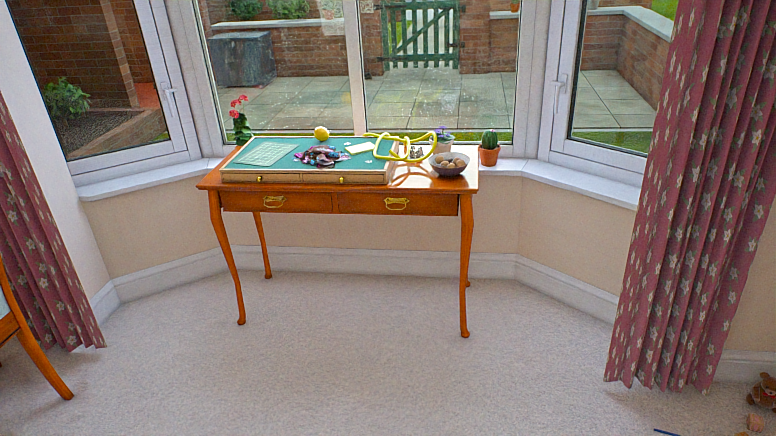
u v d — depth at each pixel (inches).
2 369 88.53
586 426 71.90
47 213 77.12
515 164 92.41
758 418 69.58
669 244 65.74
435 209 78.28
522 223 96.16
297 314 96.75
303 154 81.80
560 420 73.01
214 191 82.22
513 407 75.42
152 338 93.24
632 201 78.09
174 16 91.36
